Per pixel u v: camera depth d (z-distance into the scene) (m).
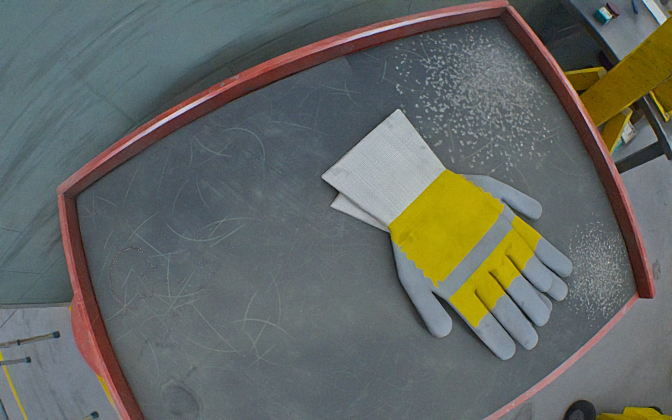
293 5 0.484
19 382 0.991
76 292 0.260
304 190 0.304
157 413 0.261
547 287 0.264
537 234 0.285
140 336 0.277
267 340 0.279
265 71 0.304
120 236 0.297
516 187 0.305
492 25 0.345
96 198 0.305
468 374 0.272
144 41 0.369
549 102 0.325
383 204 0.277
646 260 0.263
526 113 0.321
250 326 0.282
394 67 0.329
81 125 0.415
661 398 0.961
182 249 0.294
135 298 0.285
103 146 0.502
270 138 0.314
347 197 0.286
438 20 0.326
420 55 0.333
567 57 1.169
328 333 0.281
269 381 0.272
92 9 0.256
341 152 0.311
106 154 0.288
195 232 0.297
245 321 0.282
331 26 0.593
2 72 0.206
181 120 0.309
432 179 0.282
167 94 0.509
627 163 0.818
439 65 0.331
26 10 0.174
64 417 0.978
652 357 1.023
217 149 0.313
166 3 0.334
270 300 0.286
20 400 0.965
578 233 0.295
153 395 0.265
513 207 0.295
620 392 1.002
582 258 0.290
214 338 0.279
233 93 0.313
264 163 0.309
